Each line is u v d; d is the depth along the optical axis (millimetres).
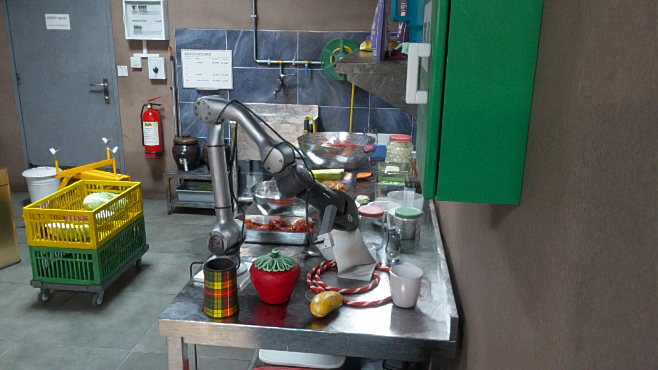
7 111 5051
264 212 1968
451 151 789
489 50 746
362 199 2197
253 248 1745
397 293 1372
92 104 4937
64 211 2985
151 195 5111
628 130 447
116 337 2841
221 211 1489
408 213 1702
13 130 5096
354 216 1518
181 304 1388
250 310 1364
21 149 5139
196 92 4782
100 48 4788
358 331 1277
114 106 4918
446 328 1296
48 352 2704
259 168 4904
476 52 749
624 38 464
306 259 1668
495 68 751
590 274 514
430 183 806
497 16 733
